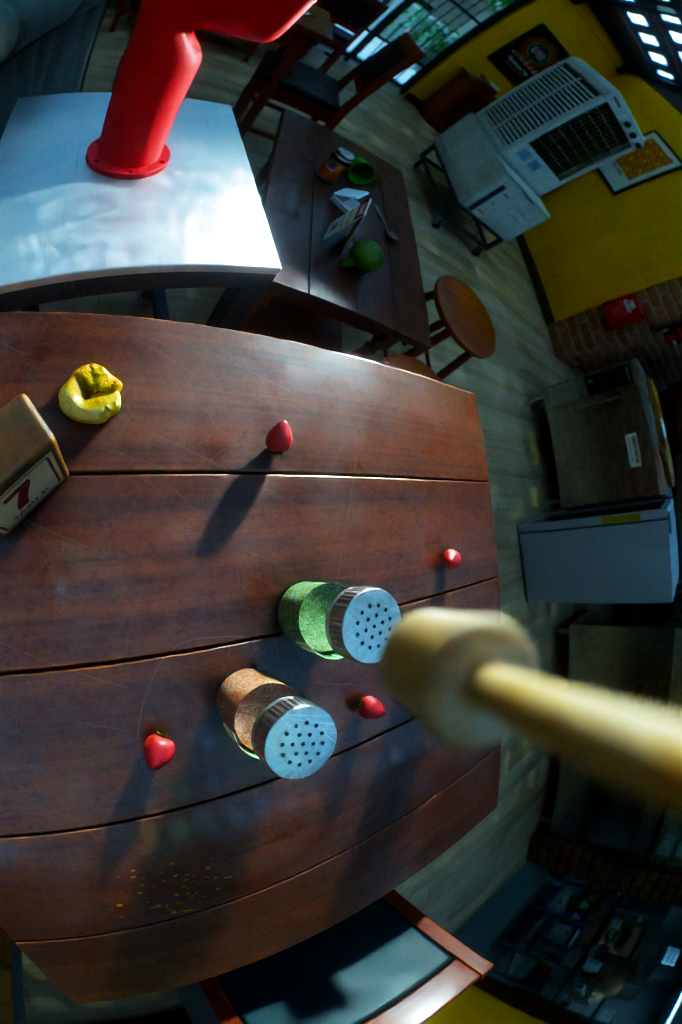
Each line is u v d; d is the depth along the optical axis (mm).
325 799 316
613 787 1702
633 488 1759
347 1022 208
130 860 196
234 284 441
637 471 1732
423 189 1987
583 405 1926
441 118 2318
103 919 159
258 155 1192
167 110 229
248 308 519
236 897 240
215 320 546
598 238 2251
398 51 682
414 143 2105
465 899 1574
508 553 1921
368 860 336
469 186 1616
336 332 1160
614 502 1983
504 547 1899
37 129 200
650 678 1643
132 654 237
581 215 2309
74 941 131
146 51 132
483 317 1178
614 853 1569
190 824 236
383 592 257
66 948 122
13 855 136
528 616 2019
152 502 259
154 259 332
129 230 311
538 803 2120
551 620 2220
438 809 411
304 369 353
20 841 145
